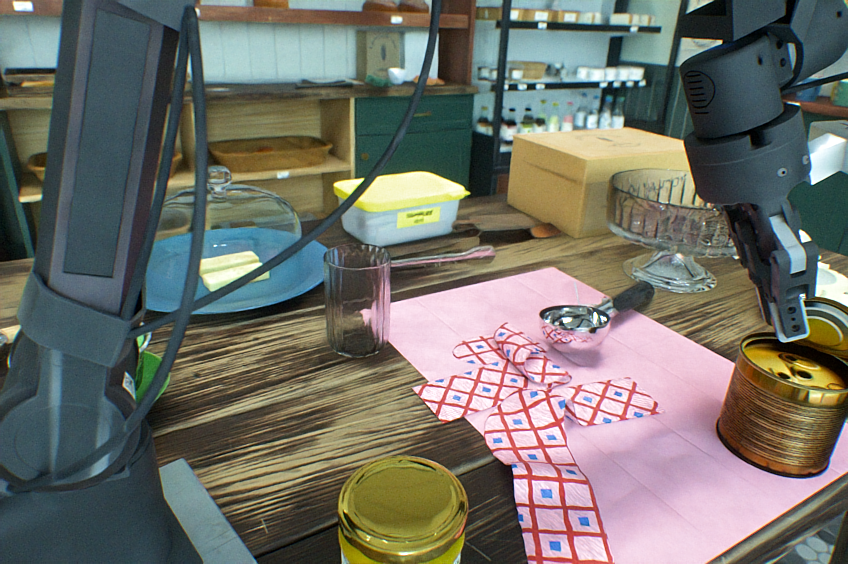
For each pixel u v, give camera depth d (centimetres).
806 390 42.4
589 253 87.5
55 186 24.2
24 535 28.3
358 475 32.3
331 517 40.1
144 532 32.4
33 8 198.9
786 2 37.6
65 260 25.3
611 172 90.5
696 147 41.0
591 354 61.0
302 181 307.5
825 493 44.0
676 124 342.7
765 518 41.5
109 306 26.2
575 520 40.4
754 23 36.4
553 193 96.3
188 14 22.7
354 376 55.8
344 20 253.3
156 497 33.1
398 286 74.4
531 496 42.1
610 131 110.4
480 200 110.5
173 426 48.1
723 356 61.7
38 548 29.0
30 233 225.9
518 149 102.6
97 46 22.8
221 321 64.4
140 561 32.6
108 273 26.2
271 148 275.5
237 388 53.2
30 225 231.9
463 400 52.4
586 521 40.3
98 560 30.9
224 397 51.9
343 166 274.6
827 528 144.2
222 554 35.8
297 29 278.4
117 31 22.9
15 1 195.9
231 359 57.5
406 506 30.6
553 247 89.2
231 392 52.6
